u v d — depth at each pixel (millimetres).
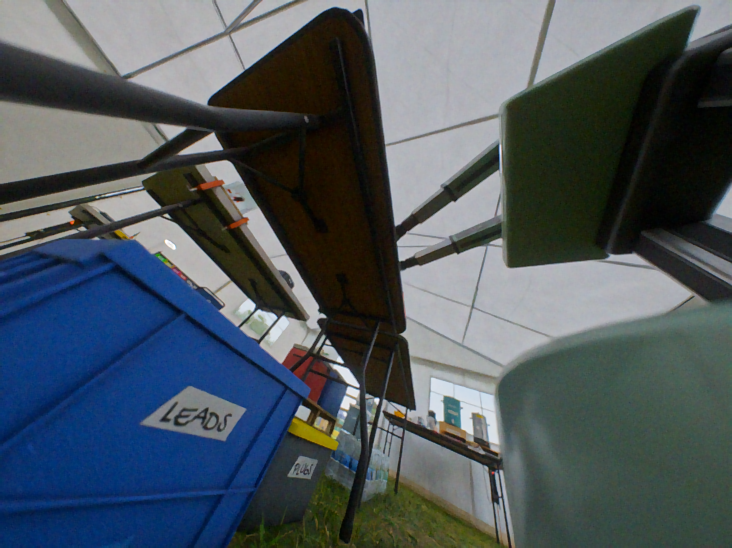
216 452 217
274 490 347
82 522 133
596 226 526
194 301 179
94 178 327
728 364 52
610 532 56
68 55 1846
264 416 280
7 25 1586
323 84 401
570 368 82
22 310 107
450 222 2645
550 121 429
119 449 146
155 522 171
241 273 1241
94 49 1979
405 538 677
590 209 507
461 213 2459
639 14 1066
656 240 418
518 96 426
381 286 796
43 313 113
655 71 336
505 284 2630
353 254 726
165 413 171
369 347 831
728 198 1209
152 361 160
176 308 169
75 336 124
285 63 401
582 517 63
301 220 707
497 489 2483
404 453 2976
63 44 1820
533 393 94
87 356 129
